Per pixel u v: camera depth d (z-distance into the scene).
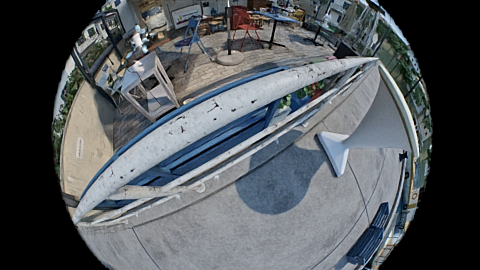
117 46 1.281
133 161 0.122
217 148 0.764
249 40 2.084
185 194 0.869
